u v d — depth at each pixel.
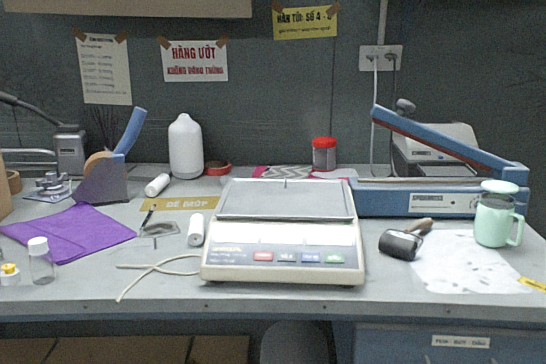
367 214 1.204
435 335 0.929
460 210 1.192
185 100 1.565
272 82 1.537
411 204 1.191
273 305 0.903
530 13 1.453
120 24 1.492
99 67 1.536
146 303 0.909
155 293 0.919
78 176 1.495
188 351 1.693
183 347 1.715
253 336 1.877
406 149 1.372
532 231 1.156
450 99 1.541
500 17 1.458
